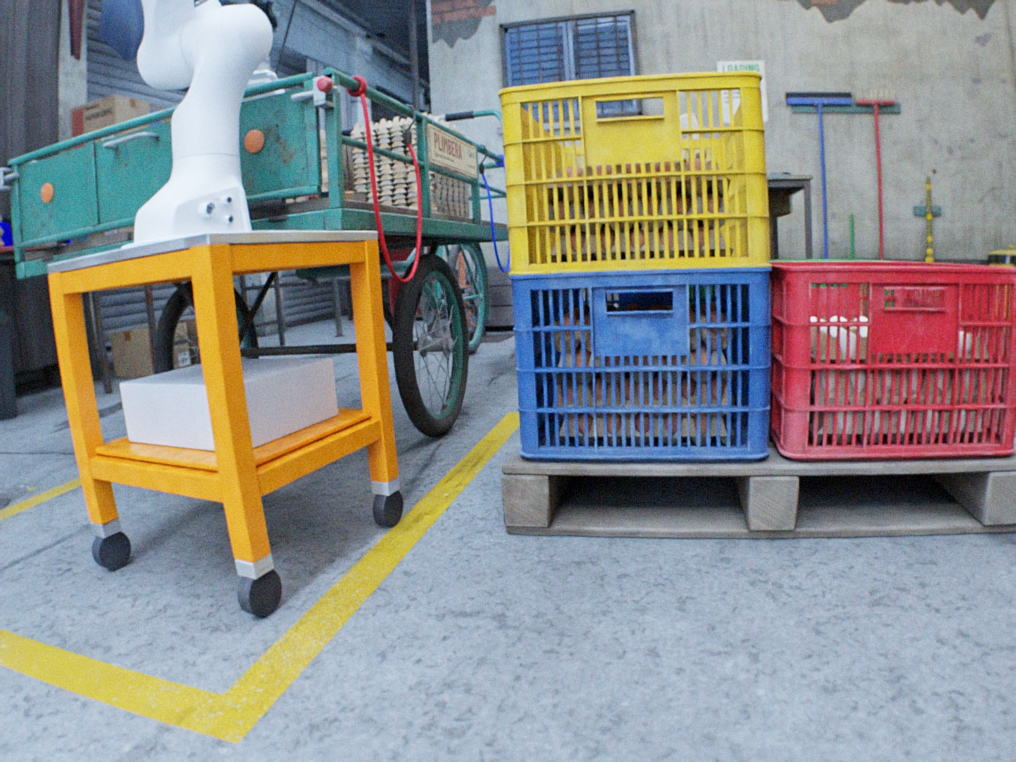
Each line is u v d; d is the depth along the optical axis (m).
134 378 3.358
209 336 0.775
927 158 3.562
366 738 0.614
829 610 0.786
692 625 0.793
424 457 1.610
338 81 1.057
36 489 1.445
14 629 0.788
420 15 5.415
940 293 1.195
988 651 0.636
